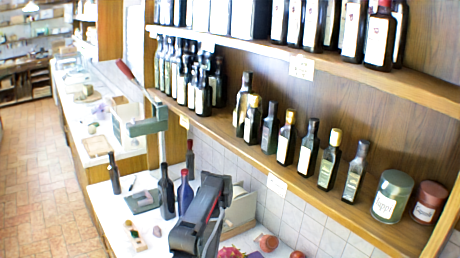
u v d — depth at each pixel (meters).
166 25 1.224
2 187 2.645
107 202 1.360
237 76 1.236
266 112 1.137
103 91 3.039
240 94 0.933
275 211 1.211
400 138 0.716
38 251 1.968
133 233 1.117
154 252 1.102
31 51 5.245
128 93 2.579
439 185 0.606
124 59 2.521
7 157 3.247
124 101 2.044
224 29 0.906
